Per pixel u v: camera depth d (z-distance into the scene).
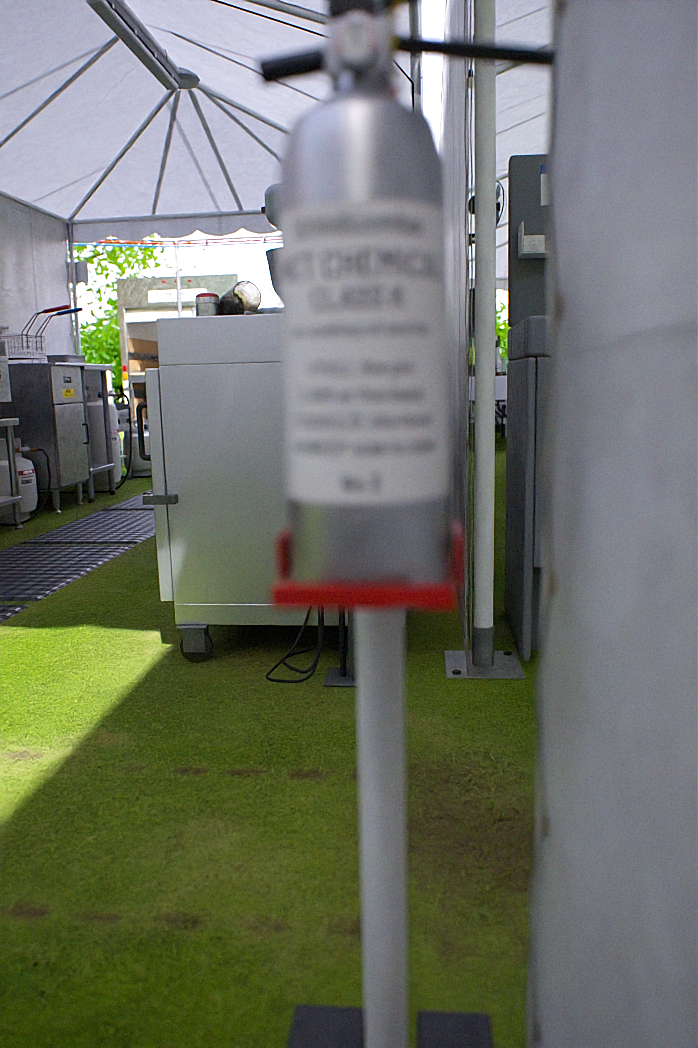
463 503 2.174
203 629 2.083
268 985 0.974
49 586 2.958
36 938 1.063
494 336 1.903
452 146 2.734
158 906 1.131
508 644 2.228
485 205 1.837
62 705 1.864
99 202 6.237
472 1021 0.780
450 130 3.023
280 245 0.469
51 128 4.840
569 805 0.530
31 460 4.628
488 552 1.992
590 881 0.470
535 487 1.990
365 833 0.642
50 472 4.377
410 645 2.241
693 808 0.284
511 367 2.289
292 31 3.553
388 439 0.454
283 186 0.457
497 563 3.201
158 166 5.759
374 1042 0.677
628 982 0.380
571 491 0.527
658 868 0.332
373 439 0.453
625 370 0.390
